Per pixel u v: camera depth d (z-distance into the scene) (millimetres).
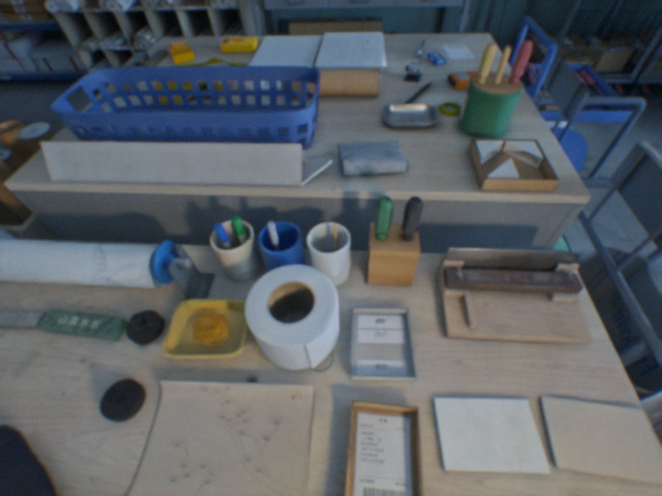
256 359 599
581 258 1076
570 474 475
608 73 2529
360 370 576
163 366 597
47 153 737
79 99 2967
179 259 632
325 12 2926
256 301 553
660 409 855
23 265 629
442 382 563
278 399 548
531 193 679
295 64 1106
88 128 771
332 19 2873
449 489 469
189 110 942
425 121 852
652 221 611
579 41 2739
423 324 632
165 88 918
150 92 928
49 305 687
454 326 605
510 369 573
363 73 912
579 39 2767
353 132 846
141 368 596
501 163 739
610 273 689
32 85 3191
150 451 512
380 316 640
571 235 1764
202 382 550
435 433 515
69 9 2467
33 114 2820
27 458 478
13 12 2724
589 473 475
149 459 505
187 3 2506
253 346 615
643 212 631
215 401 552
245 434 522
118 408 531
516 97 735
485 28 2847
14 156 1045
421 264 721
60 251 633
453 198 698
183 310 650
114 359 608
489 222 745
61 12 2595
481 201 700
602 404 523
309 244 630
